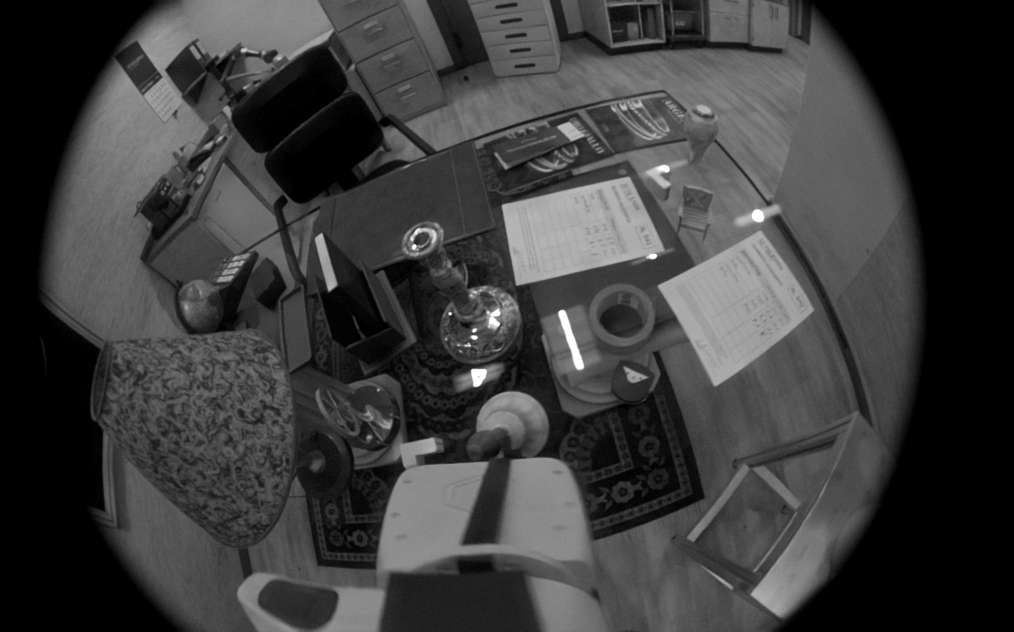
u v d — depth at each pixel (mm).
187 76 1443
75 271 731
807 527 298
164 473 242
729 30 1912
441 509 151
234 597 990
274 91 1004
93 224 861
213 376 329
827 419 866
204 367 327
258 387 370
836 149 693
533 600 70
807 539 285
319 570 1191
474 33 2502
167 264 1342
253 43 1959
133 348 256
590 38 2513
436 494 166
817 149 814
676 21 2041
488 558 102
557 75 2345
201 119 1801
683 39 2091
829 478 319
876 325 681
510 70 2434
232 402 331
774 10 1484
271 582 78
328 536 1264
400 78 2216
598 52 2417
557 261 694
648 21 2039
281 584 79
